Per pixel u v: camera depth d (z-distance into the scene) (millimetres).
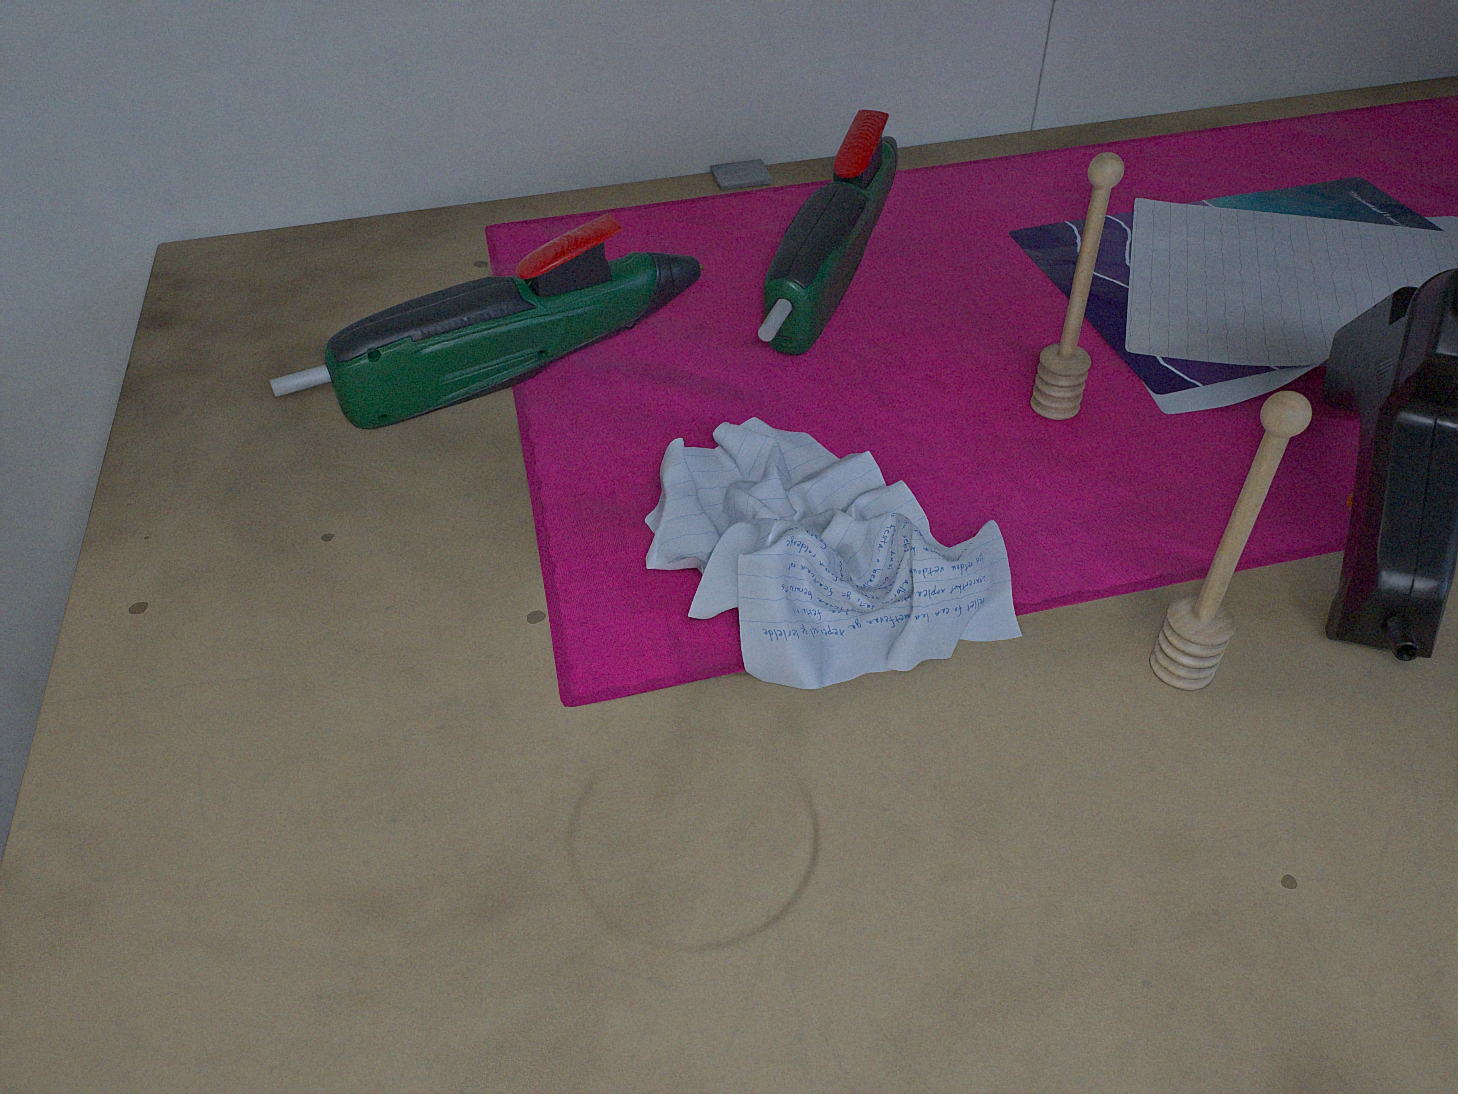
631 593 396
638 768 344
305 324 526
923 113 645
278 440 464
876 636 374
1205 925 304
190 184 574
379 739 354
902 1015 288
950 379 484
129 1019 291
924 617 357
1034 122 667
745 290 539
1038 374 460
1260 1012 287
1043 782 338
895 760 344
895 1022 287
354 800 338
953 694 362
